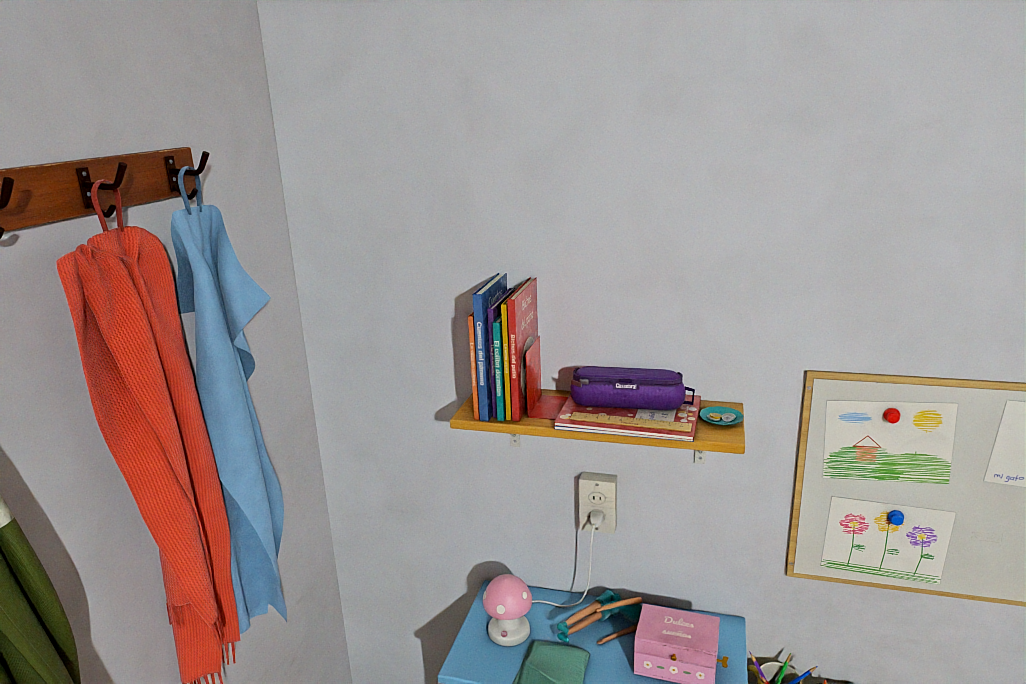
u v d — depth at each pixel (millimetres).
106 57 1000
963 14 1040
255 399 1368
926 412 1220
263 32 1325
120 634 1079
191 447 1121
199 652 1179
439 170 1322
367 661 1779
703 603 1473
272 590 1388
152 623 1141
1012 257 1124
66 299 959
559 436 1240
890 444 1254
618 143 1224
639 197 1243
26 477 916
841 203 1163
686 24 1138
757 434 1326
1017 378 1179
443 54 1252
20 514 911
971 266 1143
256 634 1412
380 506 1611
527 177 1283
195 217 1117
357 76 1305
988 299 1152
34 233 909
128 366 991
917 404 1220
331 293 1466
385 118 1317
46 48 911
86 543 1011
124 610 1084
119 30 1018
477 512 1547
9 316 882
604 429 1208
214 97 1215
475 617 1478
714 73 1150
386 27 1263
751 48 1125
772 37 1112
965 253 1139
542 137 1254
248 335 1338
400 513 1603
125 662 1091
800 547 1362
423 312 1425
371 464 1580
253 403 1363
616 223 1268
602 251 1291
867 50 1085
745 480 1362
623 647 1383
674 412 1253
